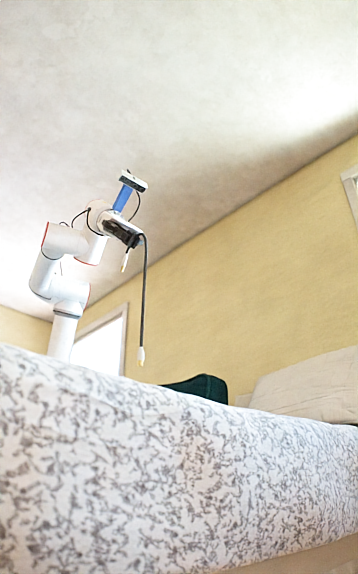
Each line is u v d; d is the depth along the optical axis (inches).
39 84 73.20
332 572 30.82
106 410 21.74
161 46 66.62
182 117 82.00
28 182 98.93
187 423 25.37
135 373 118.44
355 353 57.65
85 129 84.69
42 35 62.95
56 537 15.70
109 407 22.03
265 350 84.23
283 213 93.56
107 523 17.90
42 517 15.96
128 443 21.79
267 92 75.03
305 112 78.61
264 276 91.86
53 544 15.42
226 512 22.87
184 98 77.56
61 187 101.02
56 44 65.11
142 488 20.83
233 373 89.00
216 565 20.72
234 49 66.60
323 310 76.02
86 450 19.65
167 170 96.11
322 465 32.62
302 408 55.79
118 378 24.97
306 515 27.32
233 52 67.22
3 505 15.28
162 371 108.94
